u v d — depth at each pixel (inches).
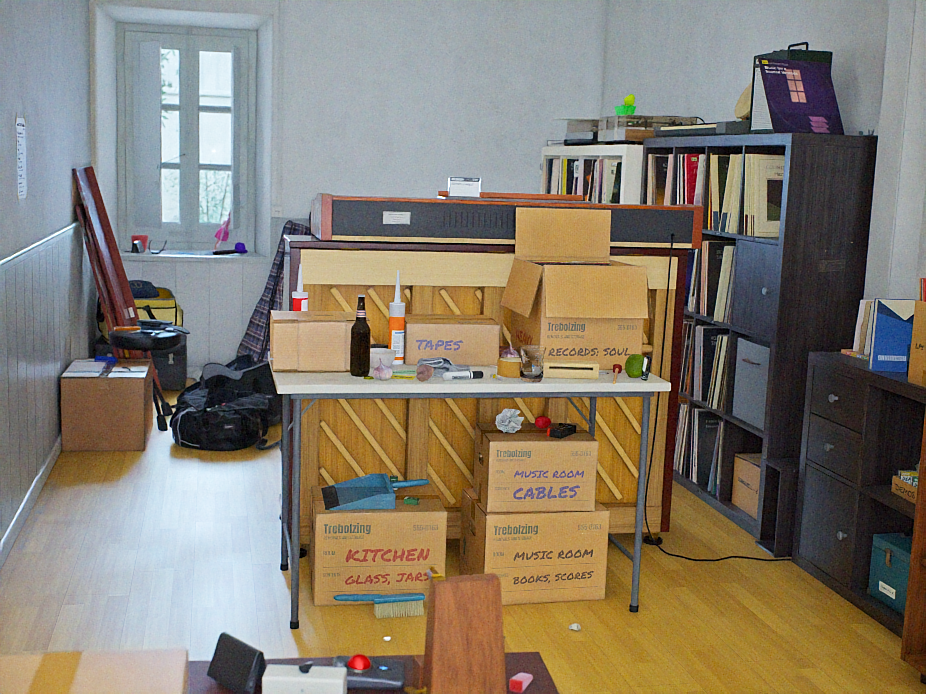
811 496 159.52
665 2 253.42
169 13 274.06
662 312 163.13
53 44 206.31
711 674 126.72
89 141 267.20
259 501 184.01
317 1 276.34
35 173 185.62
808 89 172.84
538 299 143.70
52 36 205.00
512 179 293.33
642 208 159.13
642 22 266.94
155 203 283.73
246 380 233.19
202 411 216.65
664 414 165.70
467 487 163.51
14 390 162.94
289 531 156.71
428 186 289.10
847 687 124.74
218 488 190.33
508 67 288.55
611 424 166.60
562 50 290.74
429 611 73.37
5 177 158.68
